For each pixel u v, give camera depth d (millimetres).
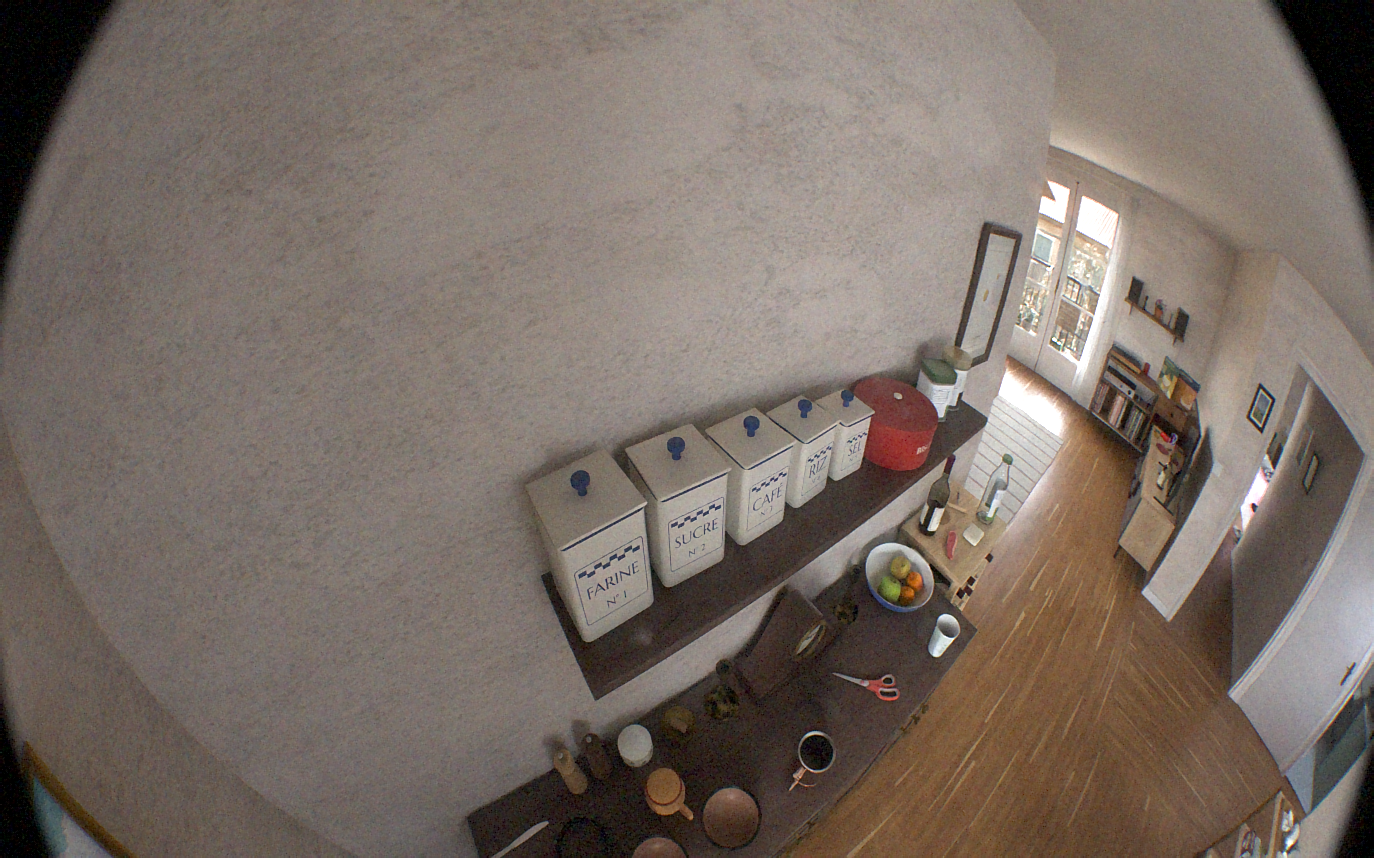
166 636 308
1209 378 2116
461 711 757
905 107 650
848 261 773
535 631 773
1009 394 4112
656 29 397
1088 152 2376
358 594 525
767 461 678
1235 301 1541
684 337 658
